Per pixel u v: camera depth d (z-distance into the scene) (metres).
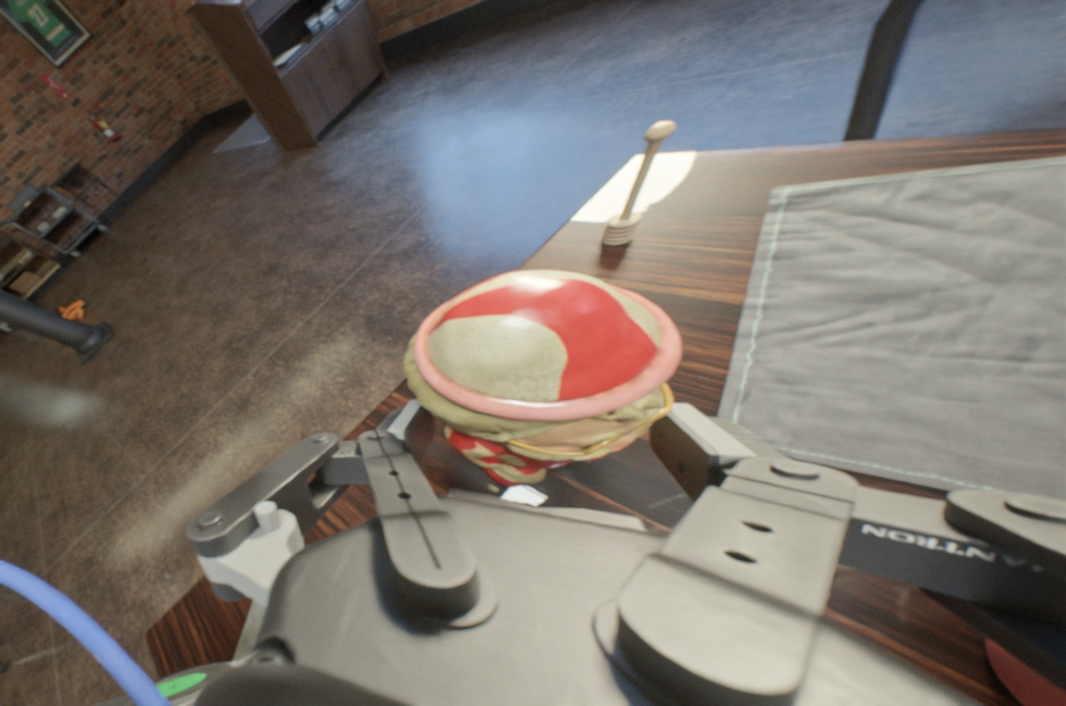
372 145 2.091
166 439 1.565
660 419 0.094
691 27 1.292
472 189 1.425
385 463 0.081
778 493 0.056
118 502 1.498
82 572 1.378
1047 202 0.171
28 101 3.931
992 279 0.167
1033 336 0.153
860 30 0.965
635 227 0.258
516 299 0.072
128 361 2.197
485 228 1.274
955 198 0.189
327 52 2.133
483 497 0.070
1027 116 0.699
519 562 0.052
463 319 0.079
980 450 0.144
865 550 0.054
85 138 4.397
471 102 1.786
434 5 2.231
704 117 1.065
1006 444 0.142
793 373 0.184
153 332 2.240
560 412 0.073
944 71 0.812
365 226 1.671
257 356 1.553
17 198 4.040
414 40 2.489
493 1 2.049
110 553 1.355
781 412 0.178
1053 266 0.160
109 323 2.742
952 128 0.749
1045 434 0.139
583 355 0.068
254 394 1.427
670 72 1.227
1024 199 0.176
